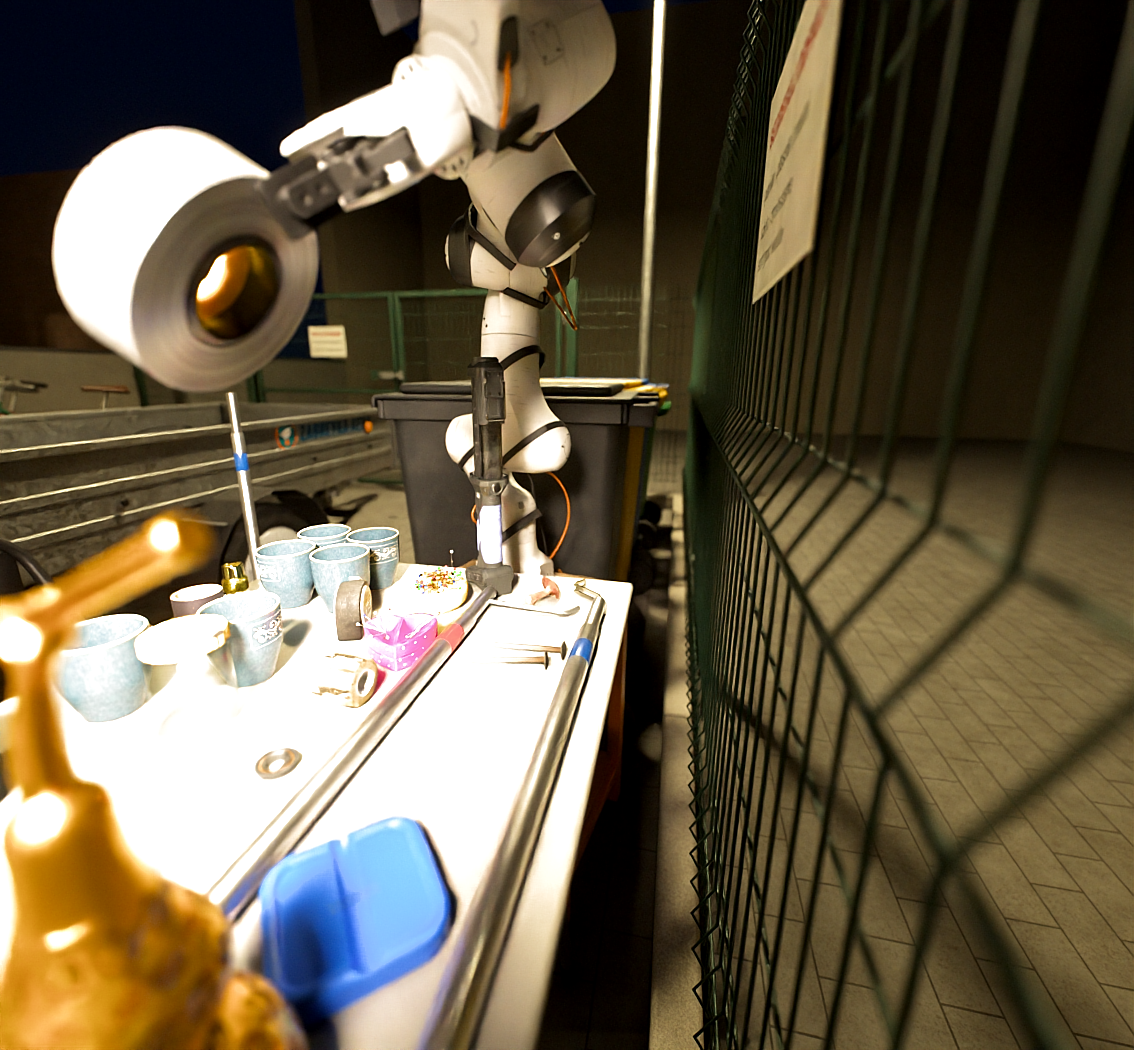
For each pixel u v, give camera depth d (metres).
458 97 0.354
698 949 0.908
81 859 0.162
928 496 4.831
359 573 0.723
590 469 1.319
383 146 0.299
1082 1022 0.902
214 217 0.277
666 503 4.306
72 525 1.585
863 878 0.232
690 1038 0.784
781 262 0.459
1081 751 0.104
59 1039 0.157
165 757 0.462
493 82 0.361
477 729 0.501
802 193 0.391
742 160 1.015
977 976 0.971
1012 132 0.158
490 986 0.291
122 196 0.253
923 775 1.458
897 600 2.592
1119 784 1.430
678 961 0.887
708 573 1.187
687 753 1.374
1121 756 1.536
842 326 0.311
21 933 0.159
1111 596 2.656
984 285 0.169
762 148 0.714
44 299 5.424
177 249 0.269
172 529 0.128
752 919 1.069
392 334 4.522
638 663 2.012
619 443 1.314
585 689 0.566
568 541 1.391
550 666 0.610
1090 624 2.354
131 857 0.178
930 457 7.142
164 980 0.175
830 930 1.049
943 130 0.200
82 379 4.738
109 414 2.883
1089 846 1.241
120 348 0.291
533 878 0.354
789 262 0.425
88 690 0.483
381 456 3.234
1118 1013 0.916
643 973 0.972
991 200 0.164
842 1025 0.896
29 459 1.469
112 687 0.492
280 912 0.315
